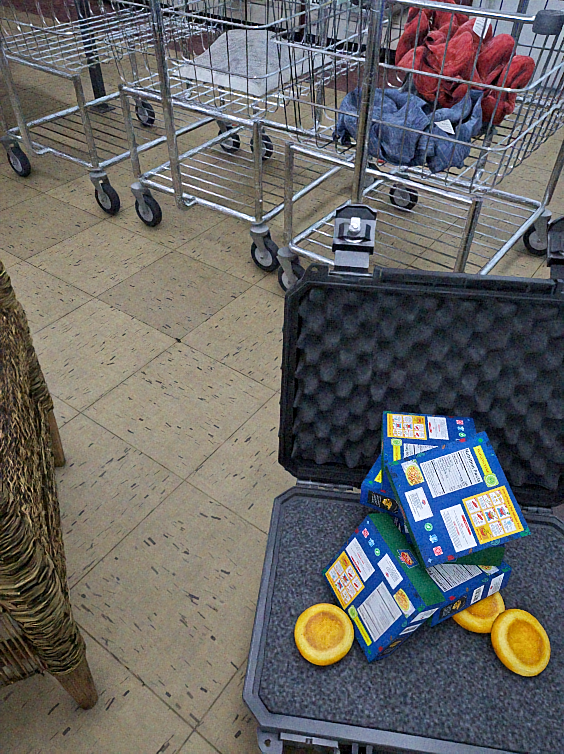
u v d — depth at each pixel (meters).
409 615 0.694
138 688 0.867
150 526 1.063
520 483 0.909
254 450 1.194
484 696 0.731
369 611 0.744
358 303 0.795
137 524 1.066
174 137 1.503
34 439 0.737
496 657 0.764
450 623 0.795
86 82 2.859
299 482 0.950
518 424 0.877
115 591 0.974
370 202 1.989
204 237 1.813
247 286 1.622
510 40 1.231
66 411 1.271
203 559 1.016
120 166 2.180
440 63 1.244
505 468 0.897
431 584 0.707
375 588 0.738
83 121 1.728
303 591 0.825
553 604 0.817
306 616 0.762
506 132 2.435
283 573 0.845
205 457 1.180
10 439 0.687
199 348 1.427
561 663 0.761
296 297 0.804
